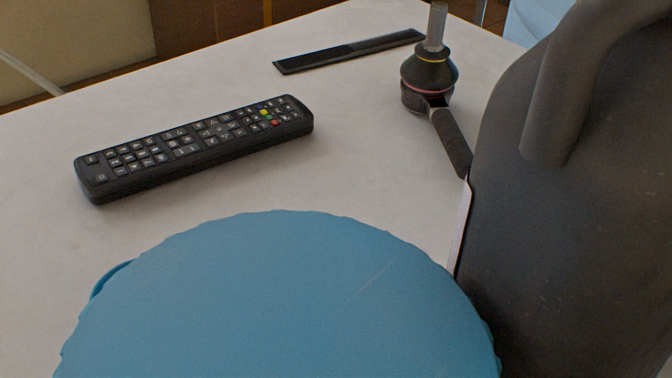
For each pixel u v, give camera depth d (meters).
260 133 0.512
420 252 0.273
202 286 0.254
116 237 0.443
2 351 0.368
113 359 0.227
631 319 0.233
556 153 0.199
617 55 0.200
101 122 0.550
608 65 0.201
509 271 0.243
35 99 2.123
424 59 0.550
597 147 0.197
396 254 0.272
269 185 0.492
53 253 0.429
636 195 0.192
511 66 0.232
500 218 0.237
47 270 0.417
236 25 1.928
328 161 0.518
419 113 0.573
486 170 0.235
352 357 0.231
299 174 0.504
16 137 0.529
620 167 0.193
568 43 0.179
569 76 0.183
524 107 0.215
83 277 0.414
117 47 2.258
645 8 0.180
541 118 0.195
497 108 0.225
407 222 0.465
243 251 0.270
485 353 0.234
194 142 0.500
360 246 0.275
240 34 1.956
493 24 2.702
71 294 0.402
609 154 0.194
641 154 0.190
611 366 0.254
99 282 0.364
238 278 0.258
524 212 0.225
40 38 2.059
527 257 0.232
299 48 0.668
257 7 1.946
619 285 0.216
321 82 0.615
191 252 0.269
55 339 0.376
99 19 2.160
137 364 0.226
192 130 0.513
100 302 0.246
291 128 0.526
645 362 0.282
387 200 0.483
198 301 0.248
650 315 0.240
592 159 0.197
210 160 0.497
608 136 0.195
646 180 0.190
